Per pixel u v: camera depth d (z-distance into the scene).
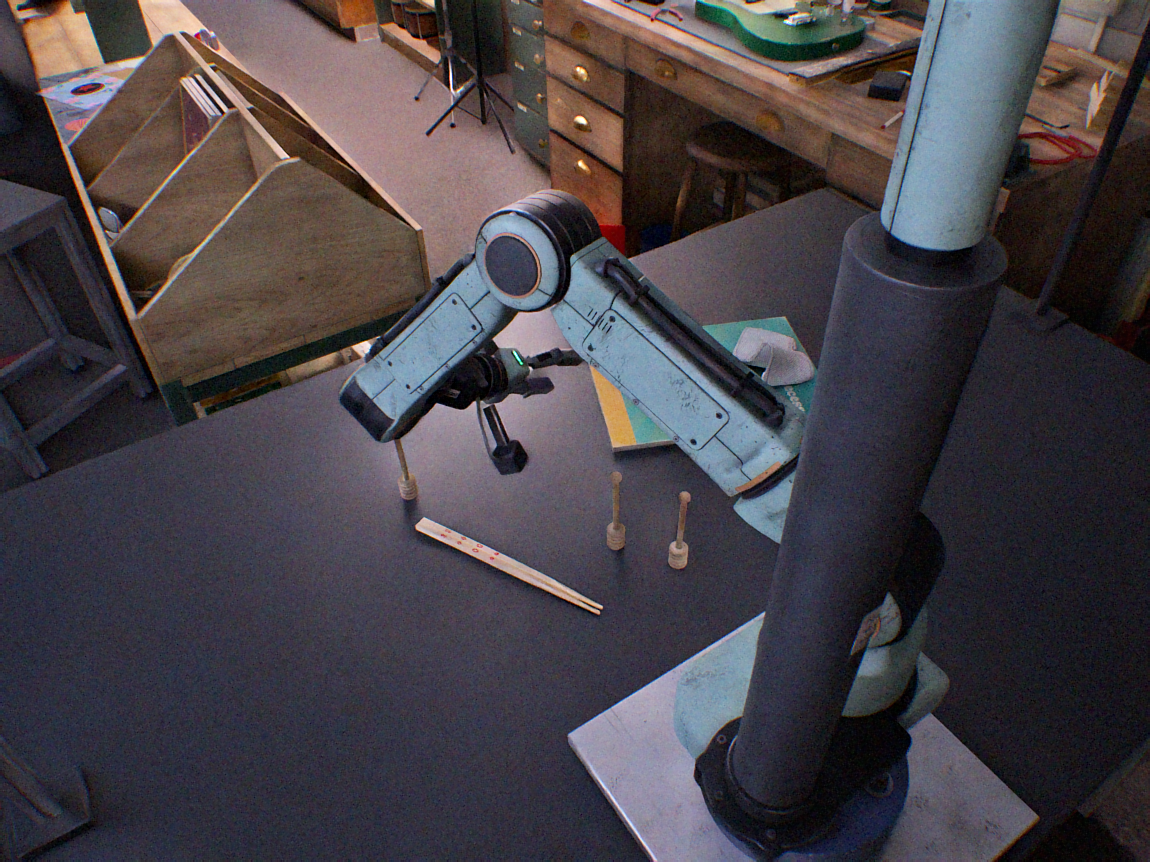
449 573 0.917
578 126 2.768
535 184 3.540
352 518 0.978
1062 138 1.702
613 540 0.930
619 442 1.055
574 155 2.913
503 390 0.809
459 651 0.844
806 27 2.097
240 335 1.410
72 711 0.798
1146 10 1.841
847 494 0.326
